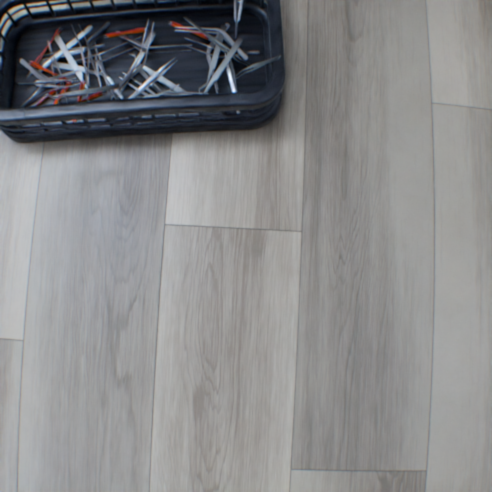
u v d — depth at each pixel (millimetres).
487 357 1004
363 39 1082
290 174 1044
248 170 1045
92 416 985
